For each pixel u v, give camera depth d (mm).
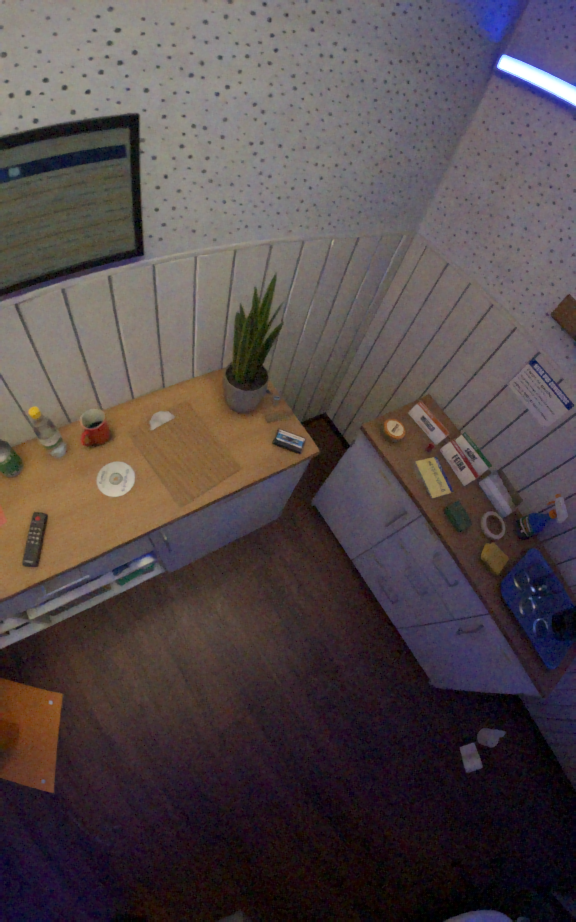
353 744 1450
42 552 884
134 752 1252
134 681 1408
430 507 1197
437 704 1606
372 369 1749
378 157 827
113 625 1505
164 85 452
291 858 1120
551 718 1442
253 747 1371
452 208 1031
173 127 537
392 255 1259
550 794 1384
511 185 826
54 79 343
